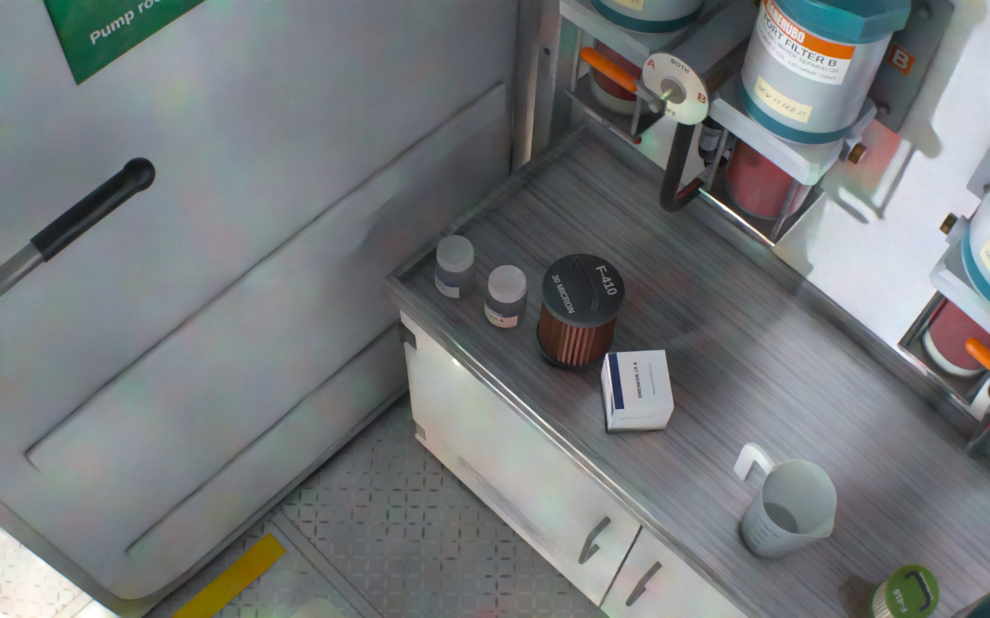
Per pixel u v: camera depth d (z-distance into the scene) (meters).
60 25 0.765
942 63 0.930
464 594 1.691
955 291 0.886
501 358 1.315
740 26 1.025
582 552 1.368
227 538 1.691
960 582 1.144
